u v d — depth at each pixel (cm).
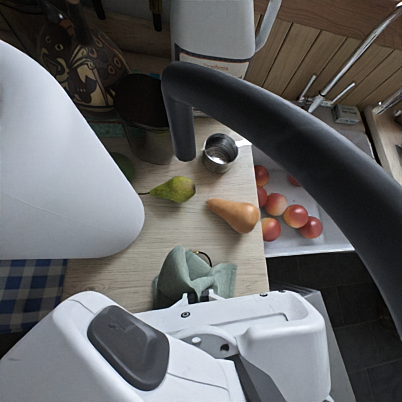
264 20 32.1
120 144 39.7
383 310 145.4
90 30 26.6
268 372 10.8
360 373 132.9
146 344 6.4
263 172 80.2
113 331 5.9
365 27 46.7
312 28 46.5
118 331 6.1
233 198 42.4
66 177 8.6
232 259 38.6
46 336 5.1
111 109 34.7
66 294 30.7
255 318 14.3
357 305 146.7
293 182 89.3
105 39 29.9
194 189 36.2
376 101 72.1
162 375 5.5
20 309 28.3
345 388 51.7
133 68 45.6
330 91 65.9
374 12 43.8
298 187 95.4
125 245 22.7
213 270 28.7
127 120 27.5
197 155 43.2
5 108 7.1
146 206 37.4
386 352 141.7
